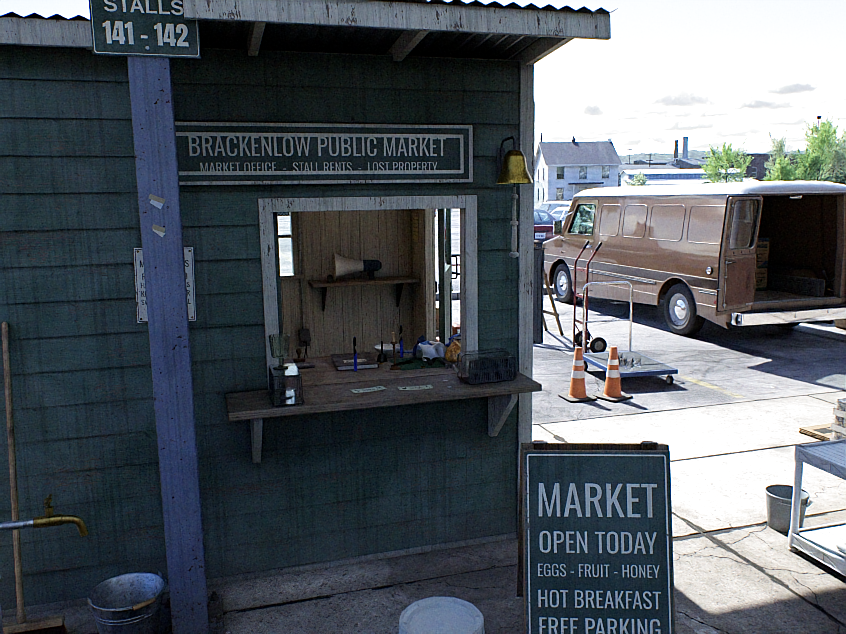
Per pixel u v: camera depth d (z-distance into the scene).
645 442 2.668
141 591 3.100
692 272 9.042
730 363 7.851
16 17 2.833
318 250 5.288
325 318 5.379
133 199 3.126
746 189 8.318
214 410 3.355
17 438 3.136
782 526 3.921
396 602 3.312
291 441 3.477
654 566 2.596
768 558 3.654
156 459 3.313
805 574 3.496
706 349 8.576
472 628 2.676
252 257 3.295
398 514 3.691
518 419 3.790
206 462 3.385
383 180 3.376
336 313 5.396
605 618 2.590
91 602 2.849
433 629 2.681
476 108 3.485
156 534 3.370
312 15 2.706
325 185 3.338
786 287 9.346
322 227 5.271
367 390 3.354
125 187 3.104
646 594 2.589
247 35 3.140
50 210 3.041
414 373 3.662
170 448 2.877
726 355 8.242
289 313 5.299
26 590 3.245
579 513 2.629
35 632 2.994
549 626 2.599
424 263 5.215
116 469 3.278
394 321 5.531
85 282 3.121
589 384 7.074
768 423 5.793
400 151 3.377
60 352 3.135
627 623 2.584
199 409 3.336
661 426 5.761
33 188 3.007
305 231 5.241
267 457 3.462
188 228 3.208
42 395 3.139
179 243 2.770
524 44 3.423
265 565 3.535
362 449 3.589
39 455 3.175
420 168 3.415
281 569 3.572
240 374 3.364
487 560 3.682
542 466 2.652
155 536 3.370
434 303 5.281
